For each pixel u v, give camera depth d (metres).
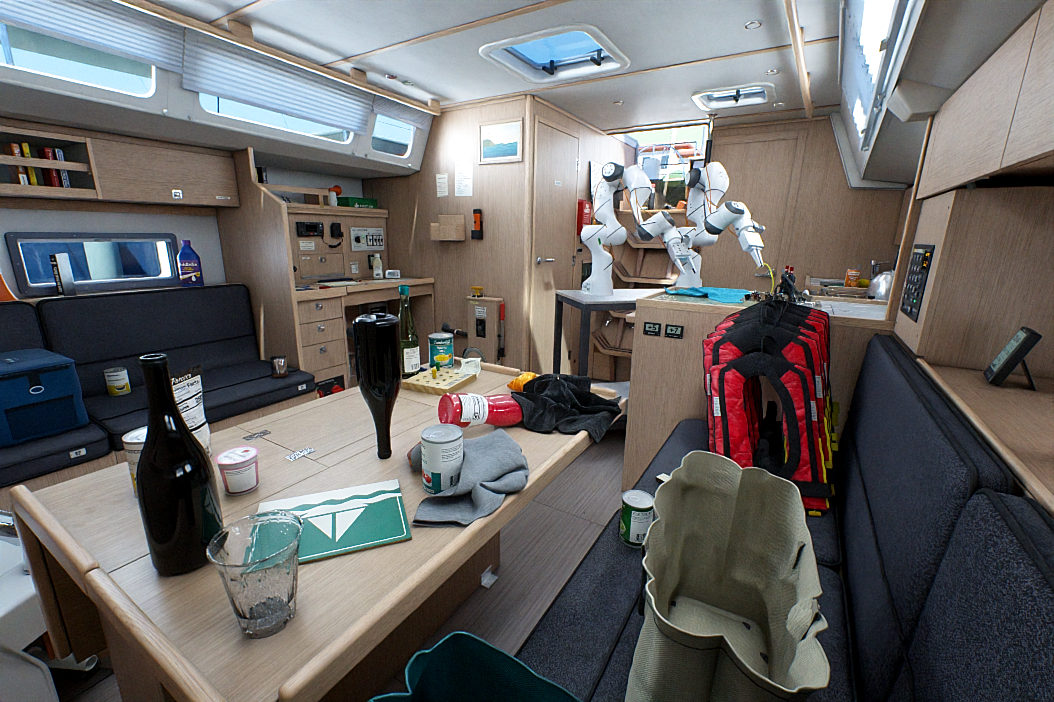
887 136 1.875
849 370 1.558
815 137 3.060
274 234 2.322
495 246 2.984
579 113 3.049
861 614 0.865
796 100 2.687
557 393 1.162
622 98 2.701
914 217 1.389
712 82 2.397
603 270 2.503
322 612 0.558
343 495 0.795
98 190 1.942
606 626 0.851
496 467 0.815
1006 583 0.447
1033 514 0.503
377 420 0.906
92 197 1.929
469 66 2.222
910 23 0.978
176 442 0.589
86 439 1.611
